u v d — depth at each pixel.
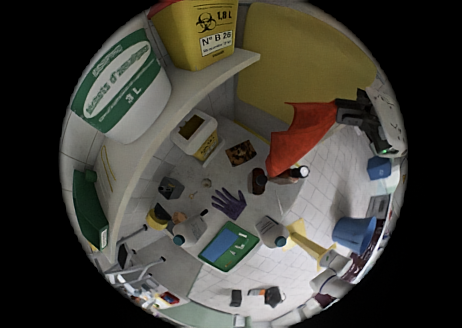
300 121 0.193
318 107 0.123
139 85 0.075
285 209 0.489
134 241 0.427
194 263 0.877
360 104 0.062
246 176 0.531
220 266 0.412
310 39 0.087
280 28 0.101
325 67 0.127
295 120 0.210
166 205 0.497
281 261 1.103
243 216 0.487
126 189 0.112
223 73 0.156
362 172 1.371
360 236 0.479
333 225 1.180
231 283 1.007
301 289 0.804
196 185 0.523
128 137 0.109
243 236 0.459
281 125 0.559
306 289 0.772
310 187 1.370
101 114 0.050
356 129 1.556
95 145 0.113
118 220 0.104
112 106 0.058
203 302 0.790
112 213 0.099
